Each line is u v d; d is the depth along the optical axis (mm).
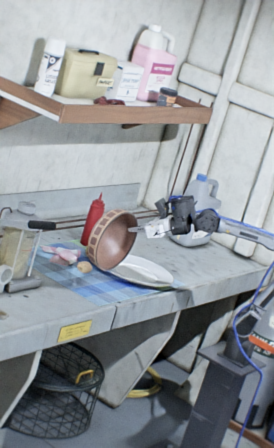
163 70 3832
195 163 4205
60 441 3460
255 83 4009
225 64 4082
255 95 3976
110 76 3585
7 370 3023
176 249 3918
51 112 3142
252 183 4055
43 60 3341
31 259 3354
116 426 3678
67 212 3920
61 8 3422
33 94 3179
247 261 4035
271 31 3948
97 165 3981
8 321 2832
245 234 3058
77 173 3894
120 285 3362
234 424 3682
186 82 4161
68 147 3779
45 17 3375
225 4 4059
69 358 3786
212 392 3193
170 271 3647
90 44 3632
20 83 3411
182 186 4252
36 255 3405
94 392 3834
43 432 3486
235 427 3680
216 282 3635
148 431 3711
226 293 3741
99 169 4004
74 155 3830
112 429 3648
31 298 3039
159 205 3081
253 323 3115
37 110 3176
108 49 3730
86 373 3744
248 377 3687
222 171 4132
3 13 3204
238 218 4106
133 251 3744
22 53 3356
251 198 4003
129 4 3720
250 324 3117
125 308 3170
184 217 3054
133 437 3635
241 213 4096
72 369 3889
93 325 3053
